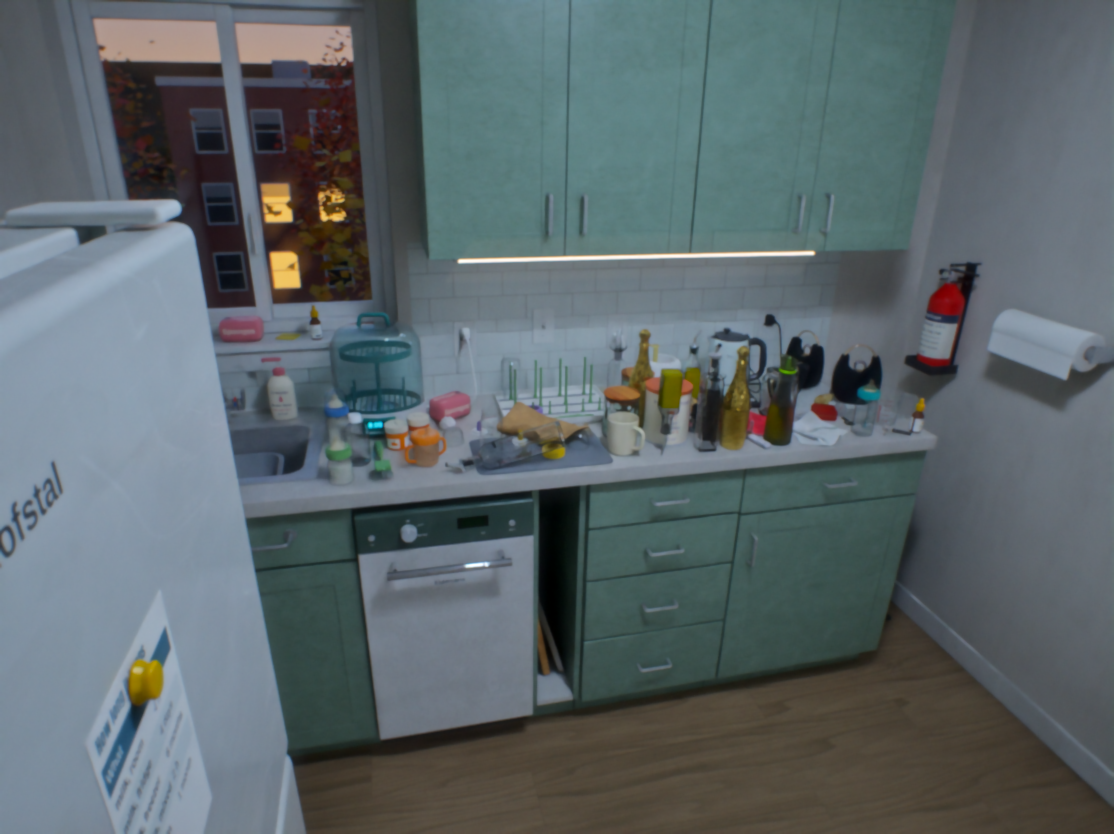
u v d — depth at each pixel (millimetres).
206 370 548
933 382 2472
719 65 1731
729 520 1974
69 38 1732
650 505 1889
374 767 2001
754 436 1955
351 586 1765
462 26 1567
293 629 1776
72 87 1773
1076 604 1985
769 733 2141
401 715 1943
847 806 1905
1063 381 1977
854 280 2432
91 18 1741
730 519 1974
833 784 1971
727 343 2174
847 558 2144
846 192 1947
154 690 354
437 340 2159
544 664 2169
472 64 1602
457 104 1627
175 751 407
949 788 1959
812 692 2301
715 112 1774
